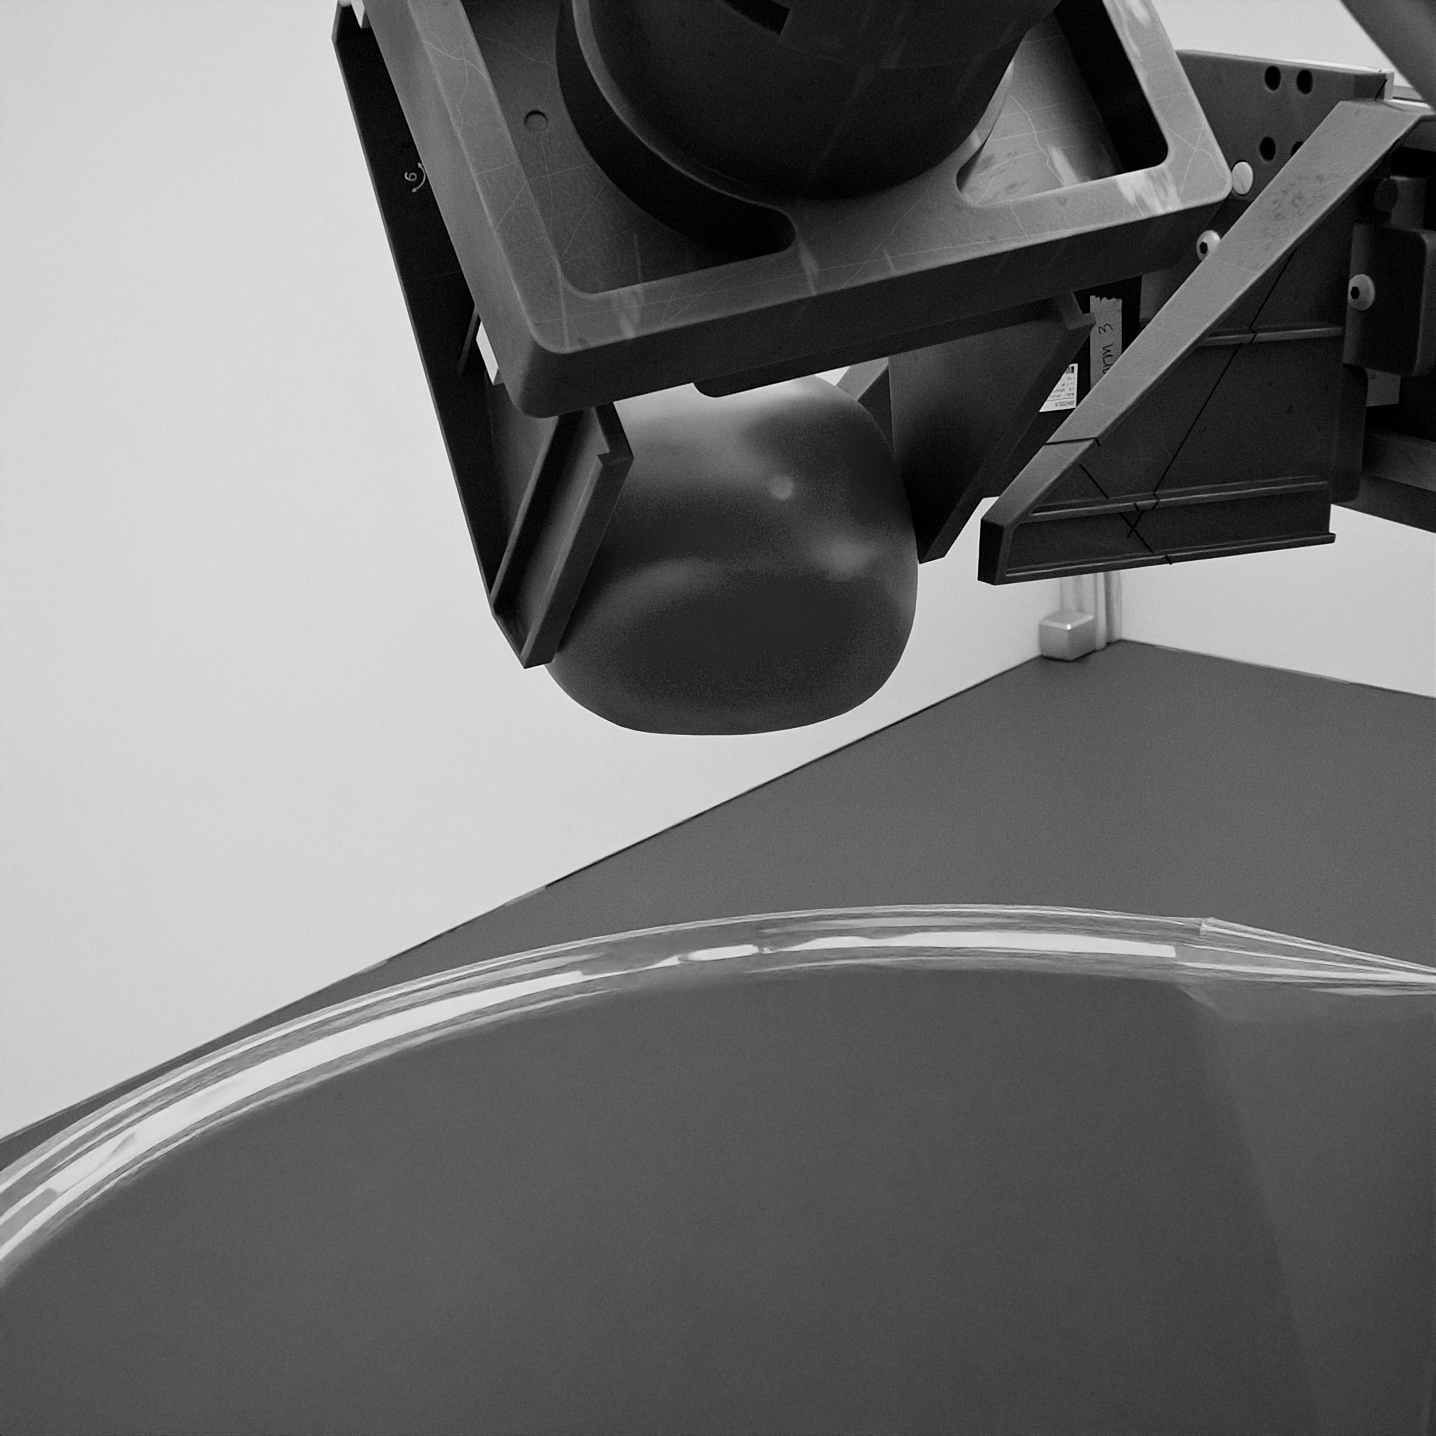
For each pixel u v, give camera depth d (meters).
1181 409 0.519
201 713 1.109
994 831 1.275
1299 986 0.499
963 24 0.373
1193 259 0.570
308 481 1.128
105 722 1.078
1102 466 0.512
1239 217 0.558
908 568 0.493
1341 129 0.520
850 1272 0.530
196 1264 0.476
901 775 1.342
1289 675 1.428
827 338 0.420
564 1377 0.524
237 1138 0.480
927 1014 0.517
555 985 0.512
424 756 1.193
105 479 1.061
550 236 0.401
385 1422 0.508
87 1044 1.095
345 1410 0.502
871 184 0.411
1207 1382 0.519
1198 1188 0.511
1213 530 0.529
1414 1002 0.495
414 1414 0.511
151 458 1.074
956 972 0.514
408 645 1.177
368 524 1.152
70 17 1.020
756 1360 0.533
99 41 1.030
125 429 1.064
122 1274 0.463
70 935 1.082
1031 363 0.457
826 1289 0.531
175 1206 0.471
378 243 1.134
